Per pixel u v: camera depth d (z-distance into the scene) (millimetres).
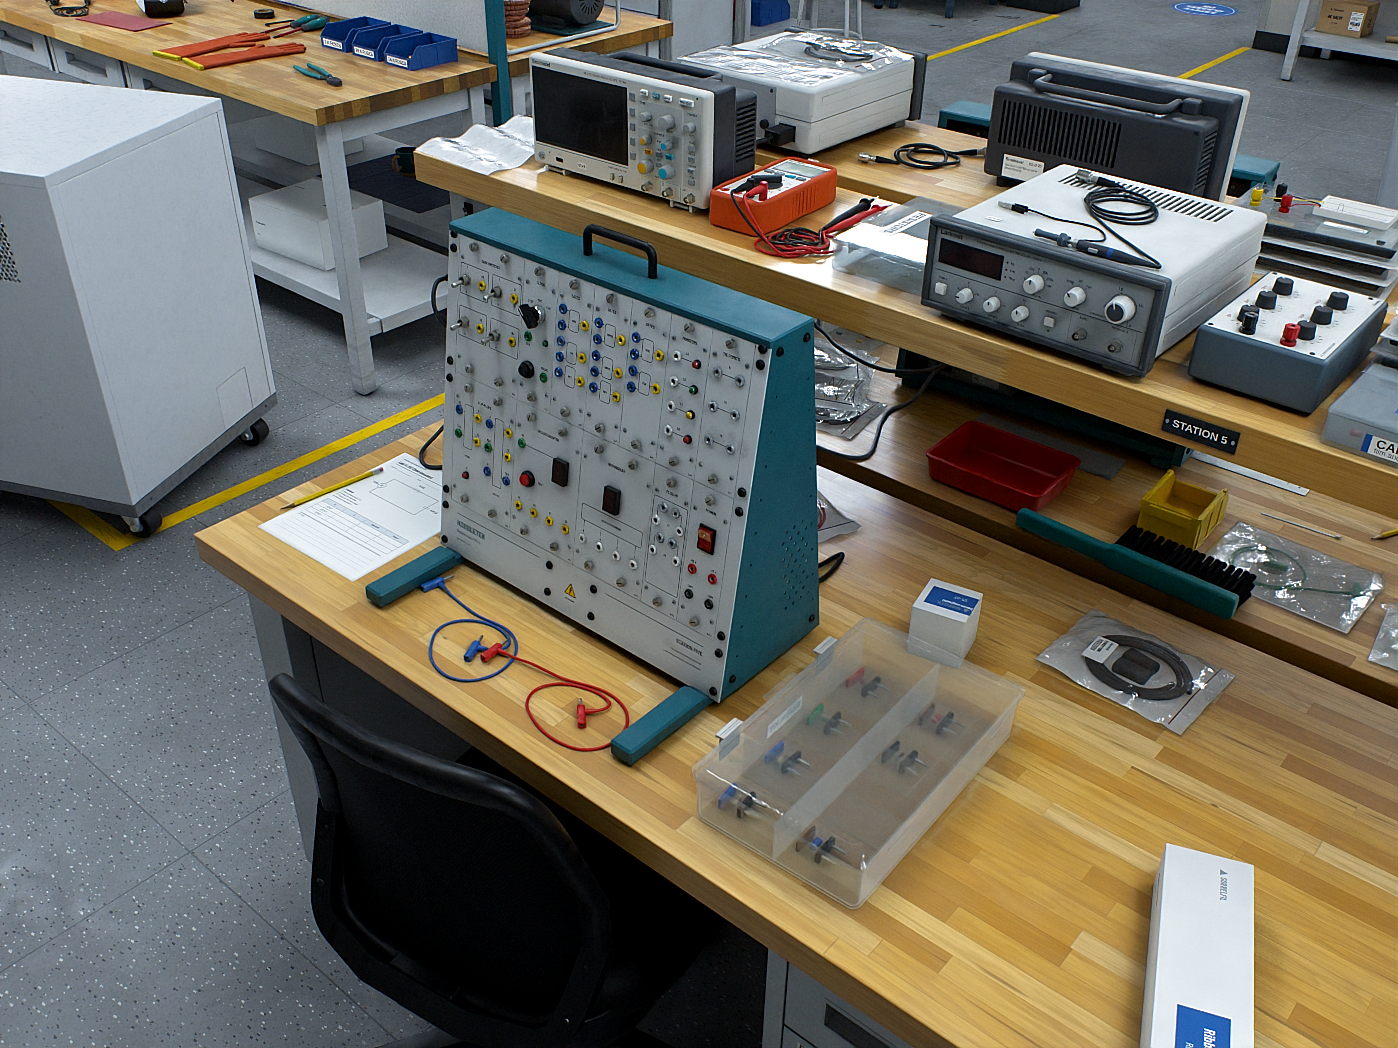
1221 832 1411
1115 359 1315
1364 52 6830
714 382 1415
